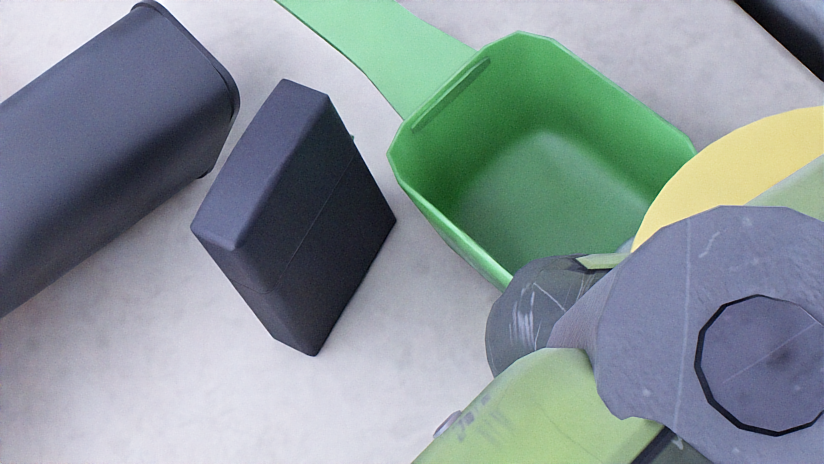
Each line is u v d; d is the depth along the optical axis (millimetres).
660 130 335
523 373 90
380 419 364
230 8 434
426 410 361
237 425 377
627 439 86
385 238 382
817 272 87
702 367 86
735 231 88
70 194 371
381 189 391
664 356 87
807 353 86
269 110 346
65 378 402
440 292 372
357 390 369
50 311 413
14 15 464
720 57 371
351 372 372
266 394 378
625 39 383
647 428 86
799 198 91
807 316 86
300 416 372
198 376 387
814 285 87
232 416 379
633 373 87
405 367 367
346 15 376
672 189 198
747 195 194
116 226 390
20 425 401
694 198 197
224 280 397
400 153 358
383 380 368
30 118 378
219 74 386
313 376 375
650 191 358
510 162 378
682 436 86
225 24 432
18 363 410
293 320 362
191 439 380
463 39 401
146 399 390
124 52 387
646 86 375
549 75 362
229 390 382
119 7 450
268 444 372
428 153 366
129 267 409
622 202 363
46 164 372
